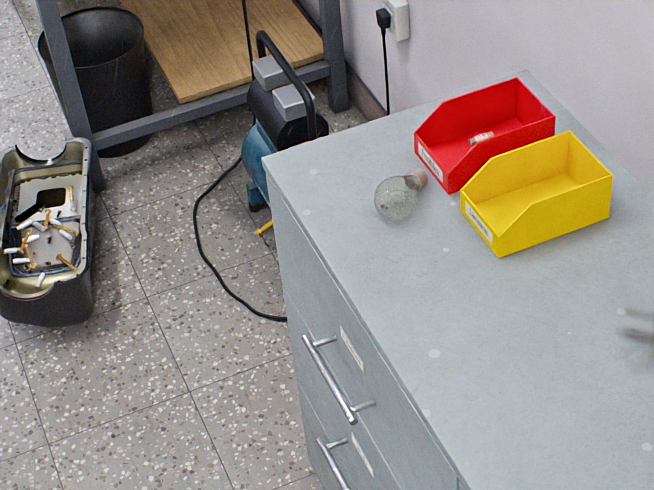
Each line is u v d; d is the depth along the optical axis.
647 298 1.519
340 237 1.651
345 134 1.811
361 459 1.827
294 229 1.739
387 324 1.528
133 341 2.638
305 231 1.678
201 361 2.578
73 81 2.789
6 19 3.635
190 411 2.482
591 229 1.617
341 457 1.967
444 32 2.474
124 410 2.500
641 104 1.846
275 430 2.427
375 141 1.793
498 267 1.582
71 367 2.600
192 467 2.380
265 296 2.699
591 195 1.588
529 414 1.406
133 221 2.922
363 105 3.107
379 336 1.515
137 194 2.993
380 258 1.615
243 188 2.972
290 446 2.395
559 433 1.383
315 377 1.950
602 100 1.955
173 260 2.811
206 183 2.999
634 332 1.480
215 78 3.028
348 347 1.659
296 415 2.449
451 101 1.728
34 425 2.493
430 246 1.622
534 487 1.334
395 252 1.620
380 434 1.658
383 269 1.599
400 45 2.736
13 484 2.390
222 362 2.570
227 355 2.583
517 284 1.557
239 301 2.690
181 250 2.832
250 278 2.744
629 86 1.862
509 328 1.505
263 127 2.646
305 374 2.020
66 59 2.747
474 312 1.529
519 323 1.509
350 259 1.619
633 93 1.858
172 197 2.972
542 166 1.672
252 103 2.671
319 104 3.187
